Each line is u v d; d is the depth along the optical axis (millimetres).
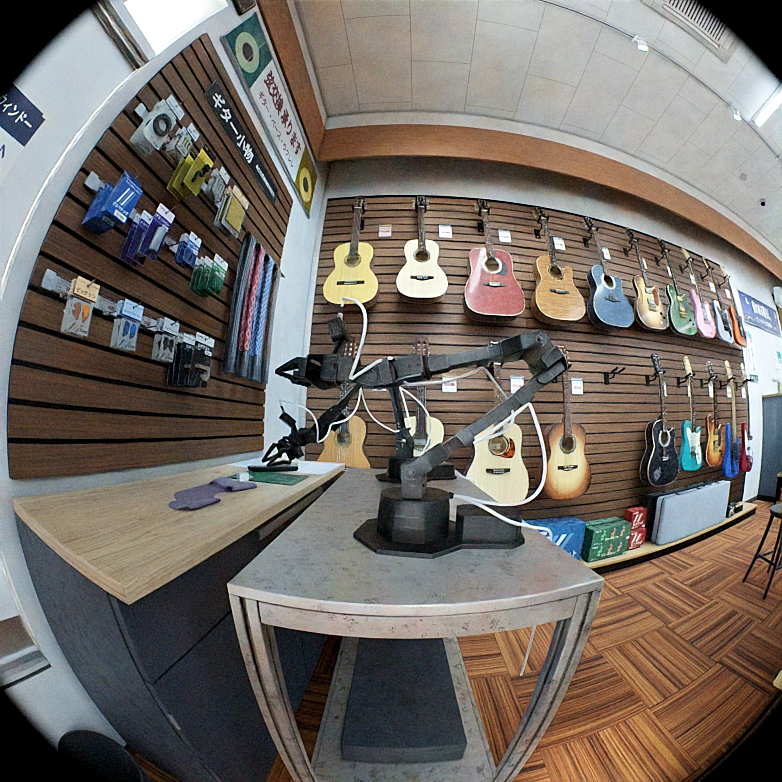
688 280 2023
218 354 1060
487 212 1981
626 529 1623
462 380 2024
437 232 2149
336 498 789
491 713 636
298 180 1657
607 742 315
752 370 1894
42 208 231
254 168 1083
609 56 848
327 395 2052
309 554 419
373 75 1532
